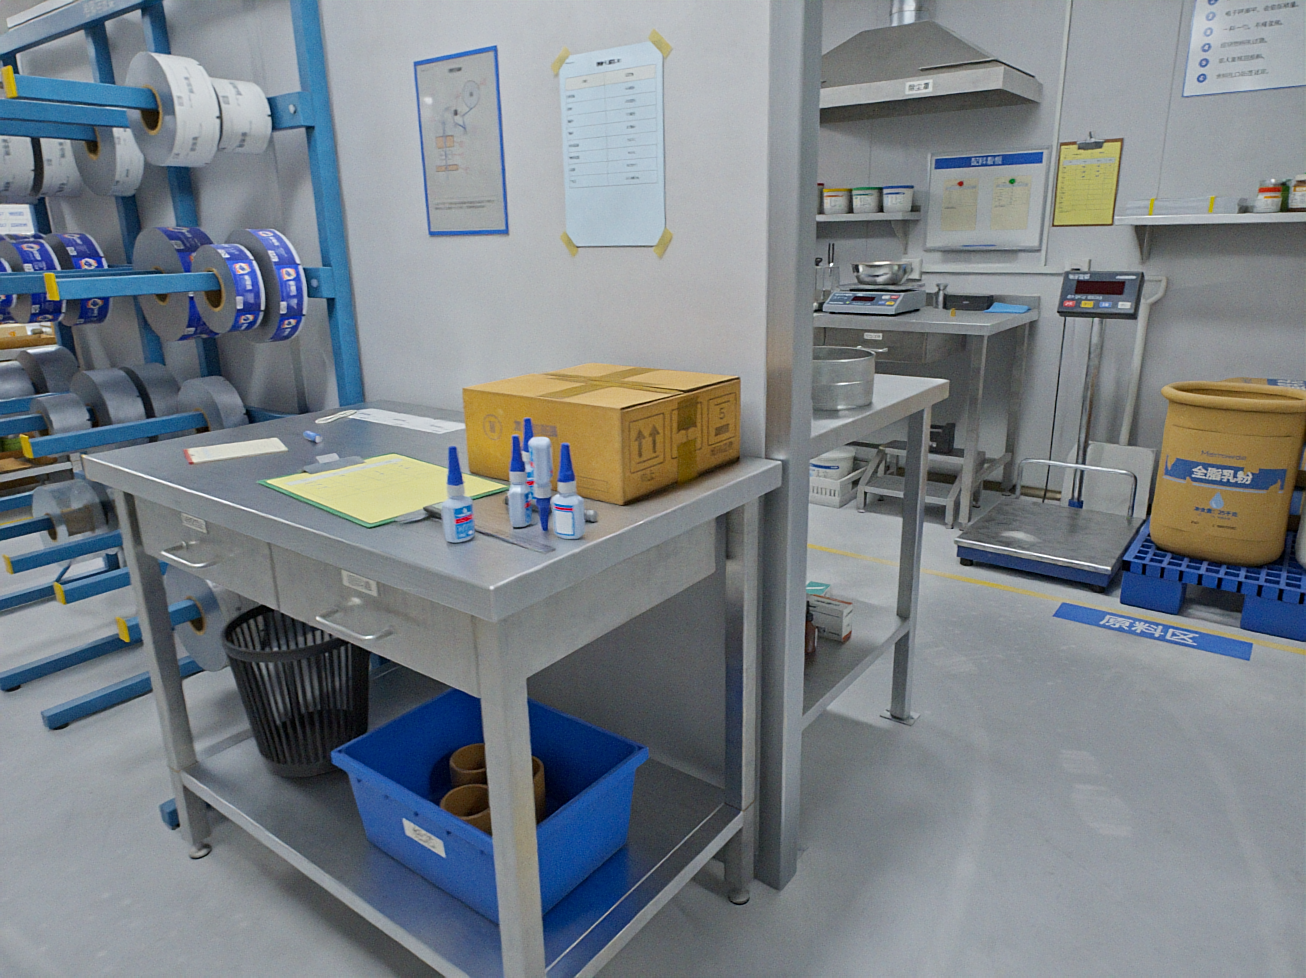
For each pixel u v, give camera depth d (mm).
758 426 1364
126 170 2125
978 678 2287
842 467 3771
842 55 3488
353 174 1818
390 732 1444
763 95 1230
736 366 1362
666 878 1323
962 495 3354
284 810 1498
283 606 1222
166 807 1753
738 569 1359
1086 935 1456
